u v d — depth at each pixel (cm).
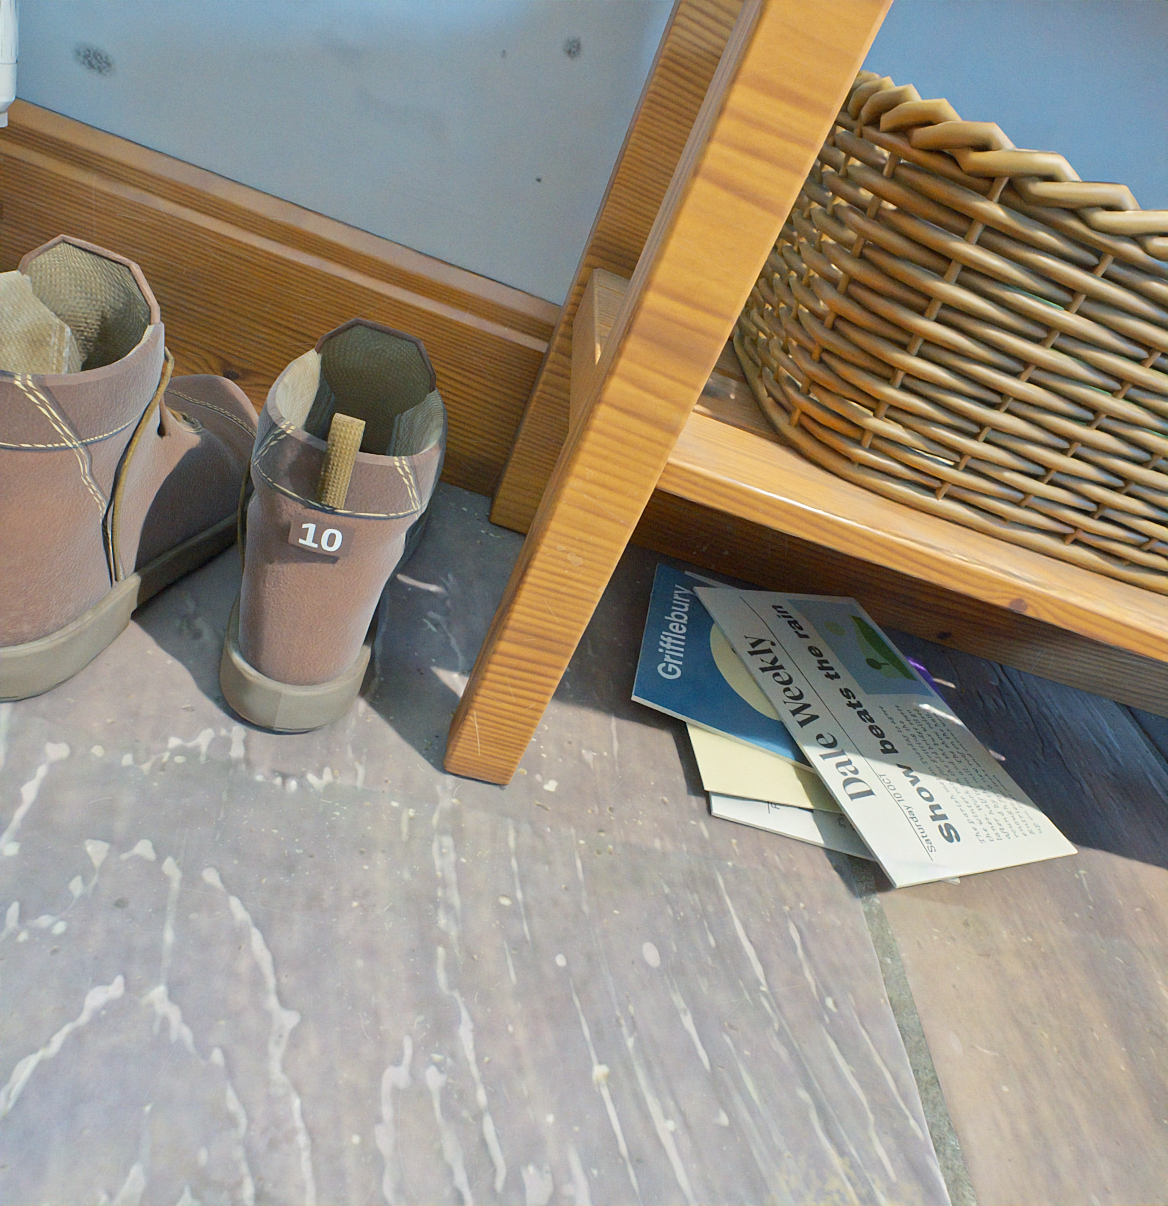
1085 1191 44.9
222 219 64.0
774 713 62.9
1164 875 70.8
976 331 39.2
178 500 51.1
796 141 31.2
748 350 52.4
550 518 40.5
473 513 74.5
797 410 45.6
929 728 67.5
